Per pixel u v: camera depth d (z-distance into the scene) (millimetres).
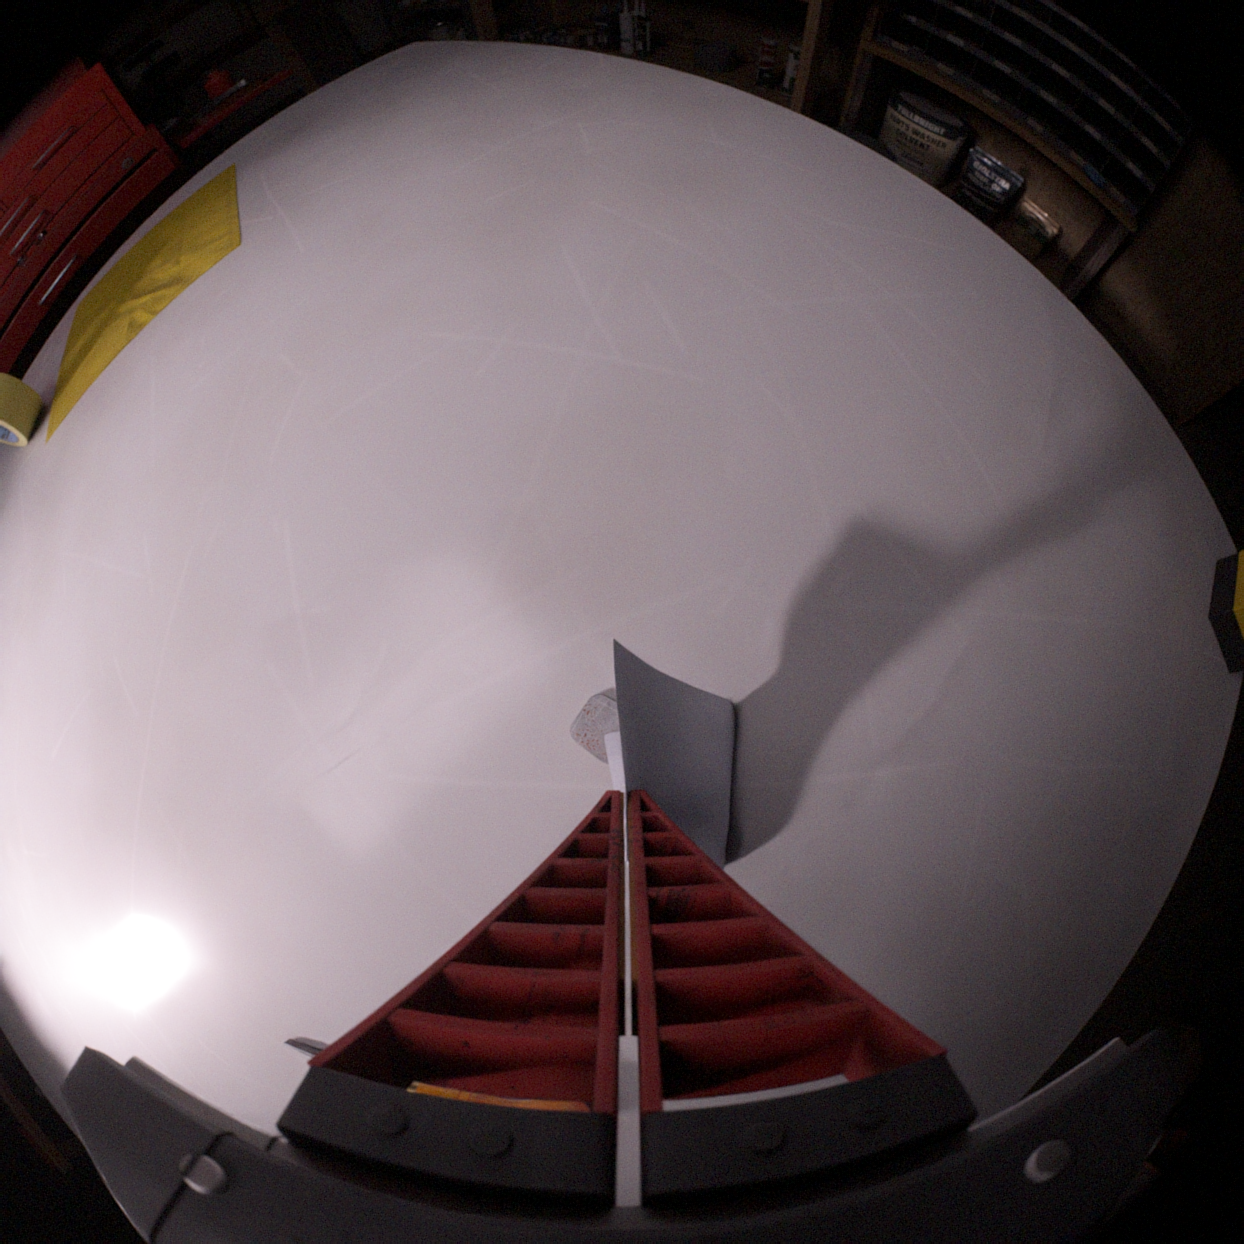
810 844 204
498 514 233
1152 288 714
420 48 369
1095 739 198
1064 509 219
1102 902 181
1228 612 173
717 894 93
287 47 993
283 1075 191
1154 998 680
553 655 222
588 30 1037
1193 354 717
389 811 215
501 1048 55
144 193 421
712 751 195
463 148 288
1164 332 797
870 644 215
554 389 242
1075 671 205
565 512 231
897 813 203
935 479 225
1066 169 530
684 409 236
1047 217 848
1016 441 227
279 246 283
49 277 355
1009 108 526
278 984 202
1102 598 210
